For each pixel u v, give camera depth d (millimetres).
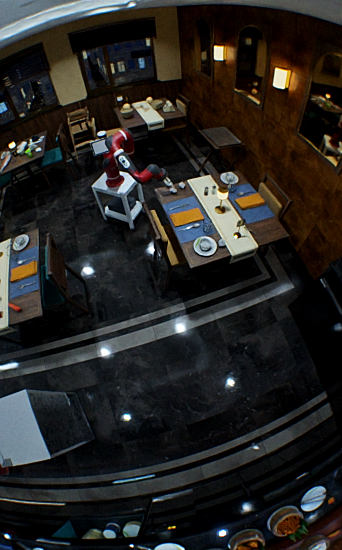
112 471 1612
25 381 2078
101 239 2849
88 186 3380
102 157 3738
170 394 1946
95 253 2757
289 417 1687
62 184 3497
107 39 2438
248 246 1729
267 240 1745
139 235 2819
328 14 437
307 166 1766
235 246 1743
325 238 1867
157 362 2101
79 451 1717
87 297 2490
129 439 1766
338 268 1360
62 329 2336
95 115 3645
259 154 2430
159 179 1809
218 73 2353
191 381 1985
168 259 1973
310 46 968
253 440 1641
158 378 2028
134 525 999
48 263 1685
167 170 3375
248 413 1775
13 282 1781
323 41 817
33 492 1456
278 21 1032
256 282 2384
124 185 2362
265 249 2405
